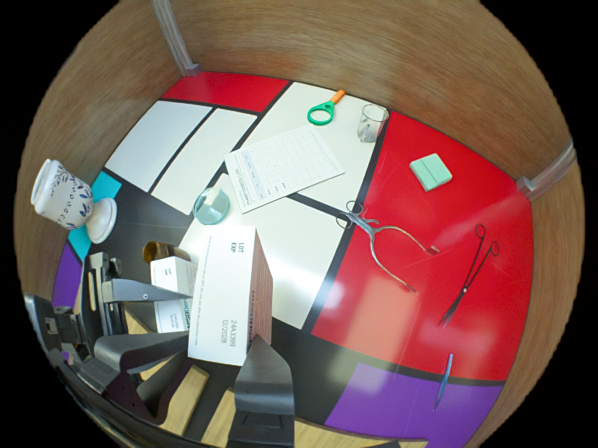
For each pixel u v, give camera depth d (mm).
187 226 365
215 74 548
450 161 403
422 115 429
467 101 320
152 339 77
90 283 307
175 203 383
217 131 445
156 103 520
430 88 352
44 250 273
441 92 344
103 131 392
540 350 151
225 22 366
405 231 347
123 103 413
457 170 395
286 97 479
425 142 422
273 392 51
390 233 349
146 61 399
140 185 404
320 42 368
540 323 200
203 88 521
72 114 259
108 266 150
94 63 233
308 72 465
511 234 336
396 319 299
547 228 273
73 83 204
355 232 352
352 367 276
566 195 192
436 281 316
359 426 233
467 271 317
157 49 405
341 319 304
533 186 331
